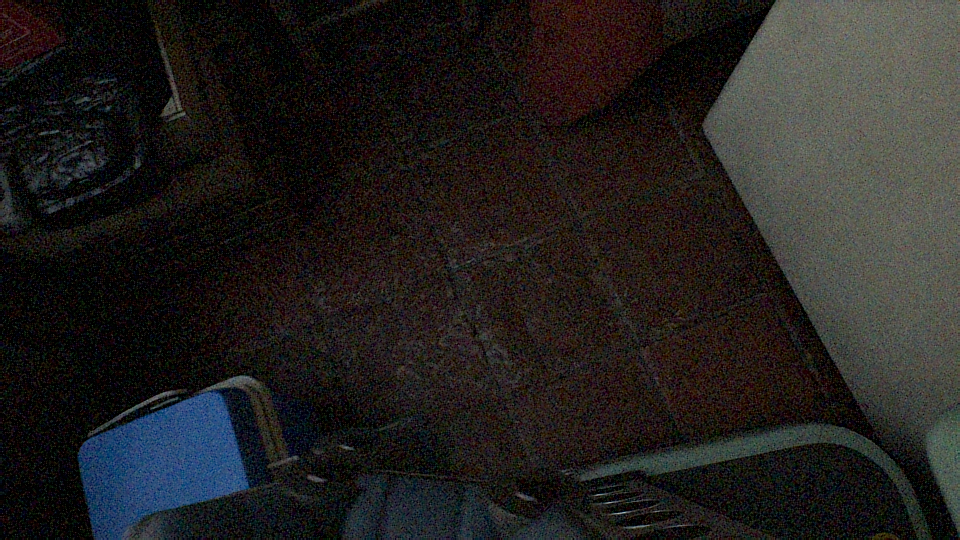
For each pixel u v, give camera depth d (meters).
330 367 1.303
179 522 0.087
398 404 1.274
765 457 0.956
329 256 1.367
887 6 0.757
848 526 0.924
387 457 0.133
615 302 1.299
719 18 1.312
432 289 1.332
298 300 1.346
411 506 0.095
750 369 1.243
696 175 1.358
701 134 1.378
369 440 0.139
